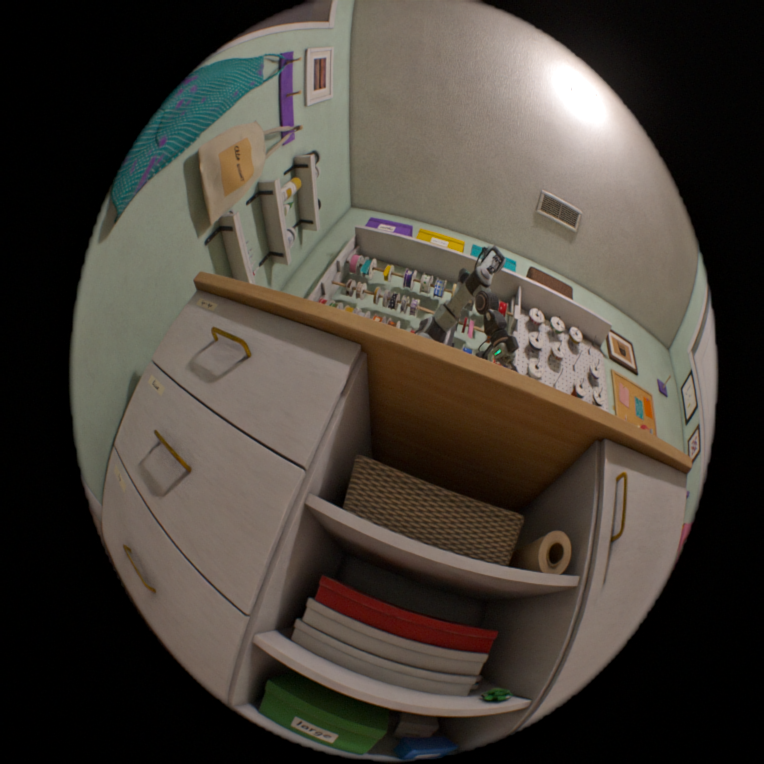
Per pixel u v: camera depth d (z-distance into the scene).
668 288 1.182
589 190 1.205
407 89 1.237
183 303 0.843
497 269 0.831
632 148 0.738
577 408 0.465
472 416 0.581
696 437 0.796
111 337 0.492
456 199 1.686
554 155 1.185
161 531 0.326
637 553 0.314
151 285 0.650
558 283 1.395
